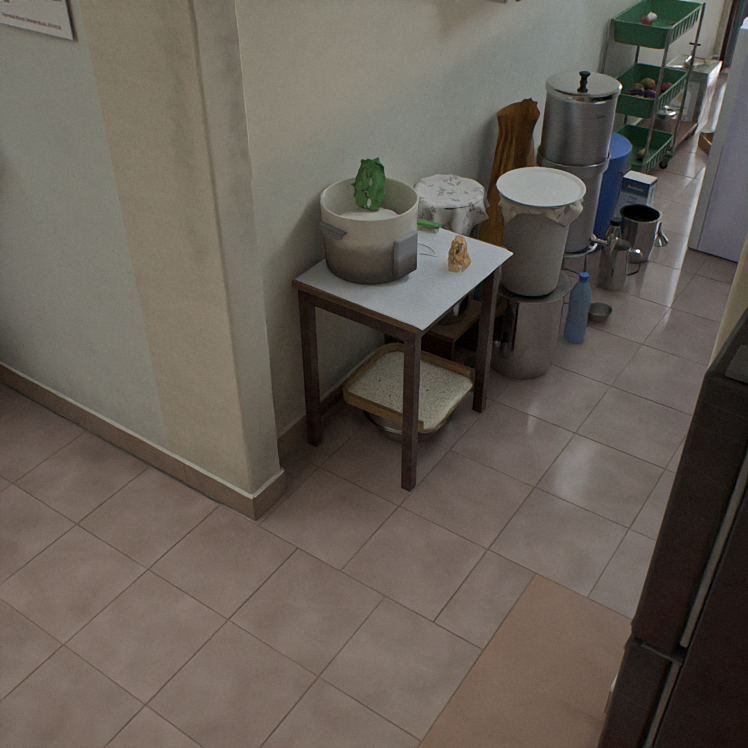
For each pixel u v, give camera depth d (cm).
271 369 265.2
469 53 298.9
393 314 238.9
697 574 94.1
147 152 206.3
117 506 271.8
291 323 265.5
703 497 88.2
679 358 326.6
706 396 82.0
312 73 232.0
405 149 285.7
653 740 115.1
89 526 265.4
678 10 413.8
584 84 300.2
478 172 337.4
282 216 243.0
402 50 264.0
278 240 245.4
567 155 306.7
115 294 246.8
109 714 215.9
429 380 293.1
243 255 216.7
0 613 240.6
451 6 278.5
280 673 224.1
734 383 79.8
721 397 81.1
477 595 242.4
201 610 240.1
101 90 204.5
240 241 213.8
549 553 253.7
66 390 296.5
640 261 357.4
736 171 359.8
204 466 267.9
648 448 288.1
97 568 252.5
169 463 278.8
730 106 348.6
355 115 255.3
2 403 313.1
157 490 277.0
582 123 298.6
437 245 268.6
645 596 100.3
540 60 348.8
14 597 244.8
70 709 217.2
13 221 259.2
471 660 226.1
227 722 213.6
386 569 250.2
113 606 241.7
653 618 101.3
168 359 248.2
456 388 289.7
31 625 237.3
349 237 241.5
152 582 248.1
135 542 260.0
